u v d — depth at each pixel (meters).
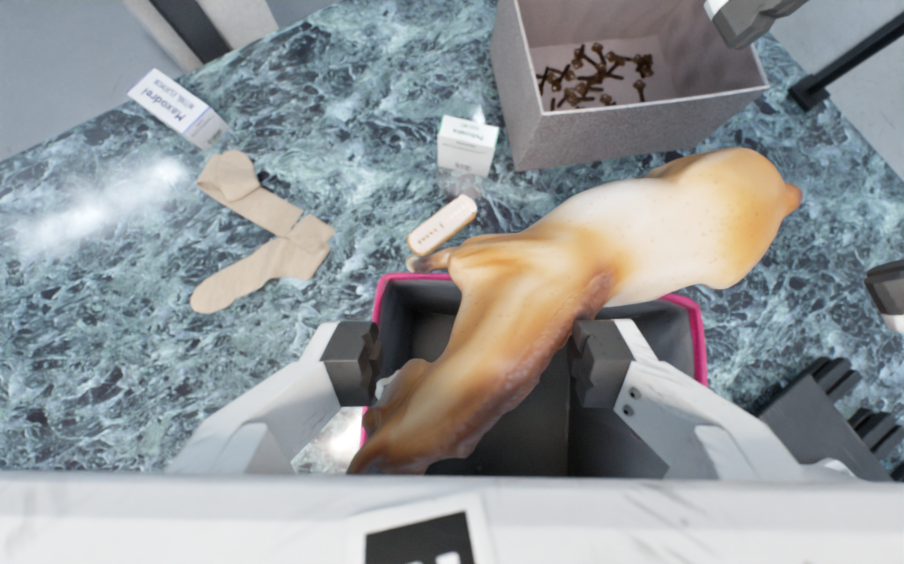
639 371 0.073
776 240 0.601
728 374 0.553
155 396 0.492
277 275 0.525
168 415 0.489
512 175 0.590
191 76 0.583
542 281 0.100
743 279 0.583
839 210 0.619
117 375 0.494
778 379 0.556
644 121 0.498
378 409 0.091
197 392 0.497
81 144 0.550
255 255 0.535
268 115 0.580
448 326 0.523
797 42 1.336
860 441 0.500
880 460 0.503
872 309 0.589
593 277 0.103
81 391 0.487
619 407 0.083
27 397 0.481
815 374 0.545
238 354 0.510
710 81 0.559
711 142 0.627
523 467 0.496
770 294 0.582
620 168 0.606
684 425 0.067
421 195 0.572
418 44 0.624
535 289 0.098
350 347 0.082
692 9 0.570
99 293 0.512
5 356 0.489
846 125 0.653
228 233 0.540
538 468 0.497
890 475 0.538
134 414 0.486
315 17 0.620
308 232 0.540
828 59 1.290
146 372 0.497
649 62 0.637
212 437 0.061
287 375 0.074
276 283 0.531
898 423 0.556
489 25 0.641
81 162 0.545
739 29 0.089
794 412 0.501
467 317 0.101
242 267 0.529
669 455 0.073
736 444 0.057
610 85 0.628
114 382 0.492
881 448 0.506
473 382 0.079
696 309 0.276
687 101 0.465
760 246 0.113
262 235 0.543
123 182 0.544
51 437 0.475
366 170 0.574
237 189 0.536
